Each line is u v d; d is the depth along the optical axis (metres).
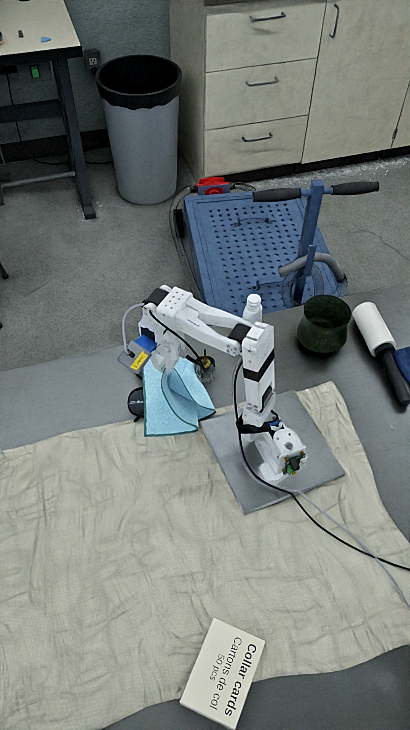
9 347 2.266
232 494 0.938
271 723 0.744
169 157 2.666
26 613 0.823
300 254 1.770
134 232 2.697
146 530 0.900
